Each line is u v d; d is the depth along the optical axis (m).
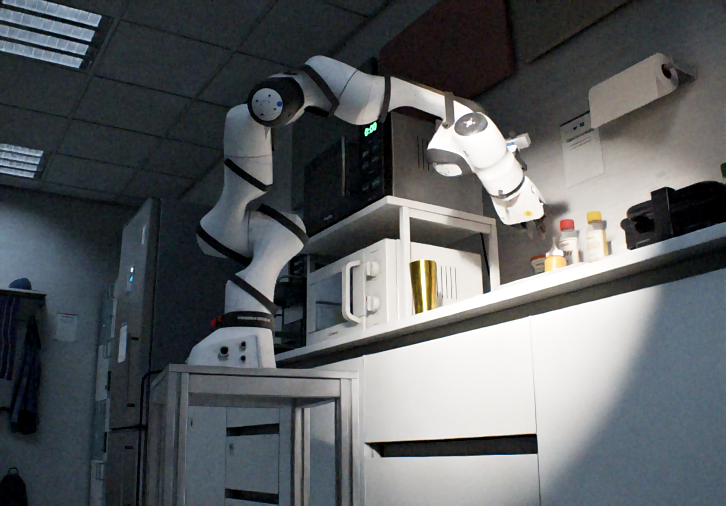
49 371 5.118
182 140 4.608
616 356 1.167
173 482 1.294
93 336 5.363
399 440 1.653
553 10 2.232
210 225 1.626
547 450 1.265
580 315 1.248
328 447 1.924
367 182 2.039
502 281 2.323
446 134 1.479
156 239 3.562
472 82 2.547
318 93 1.504
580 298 1.319
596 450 1.172
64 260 5.377
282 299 2.481
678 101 1.826
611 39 2.054
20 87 3.834
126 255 3.889
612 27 2.056
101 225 5.606
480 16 2.558
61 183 5.249
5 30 3.350
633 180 1.924
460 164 1.476
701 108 1.762
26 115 4.164
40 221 5.343
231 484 2.455
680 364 1.060
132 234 3.833
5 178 5.112
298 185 3.670
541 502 1.256
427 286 1.755
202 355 1.513
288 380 1.425
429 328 1.691
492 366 1.423
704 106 1.755
